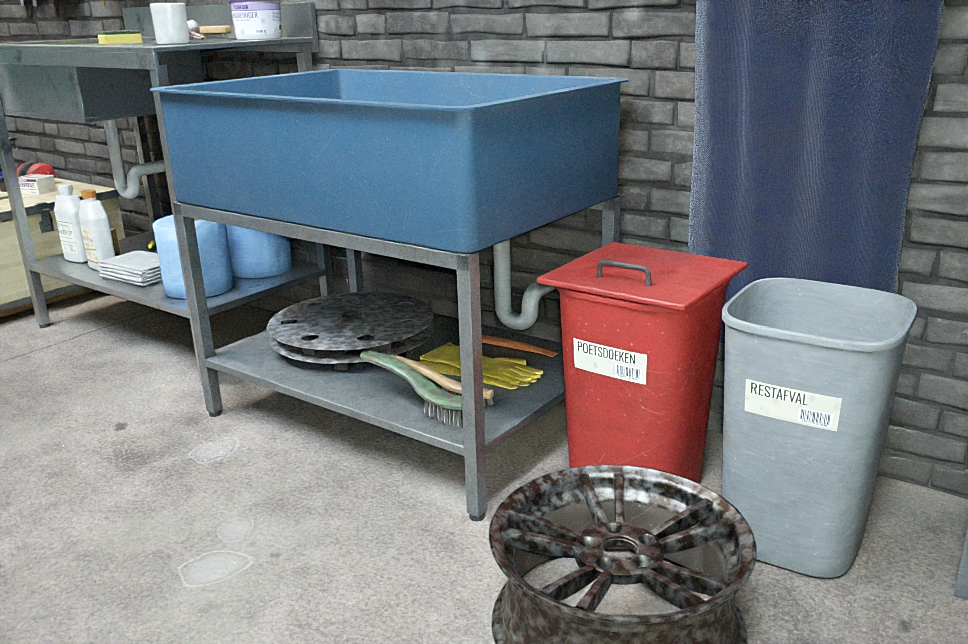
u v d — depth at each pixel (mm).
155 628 1420
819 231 1659
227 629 1414
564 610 1180
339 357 1998
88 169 3292
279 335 2041
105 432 2085
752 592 1468
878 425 1387
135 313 2896
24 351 2596
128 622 1436
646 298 1480
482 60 2078
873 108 1532
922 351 1680
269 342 2098
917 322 1667
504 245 1776
